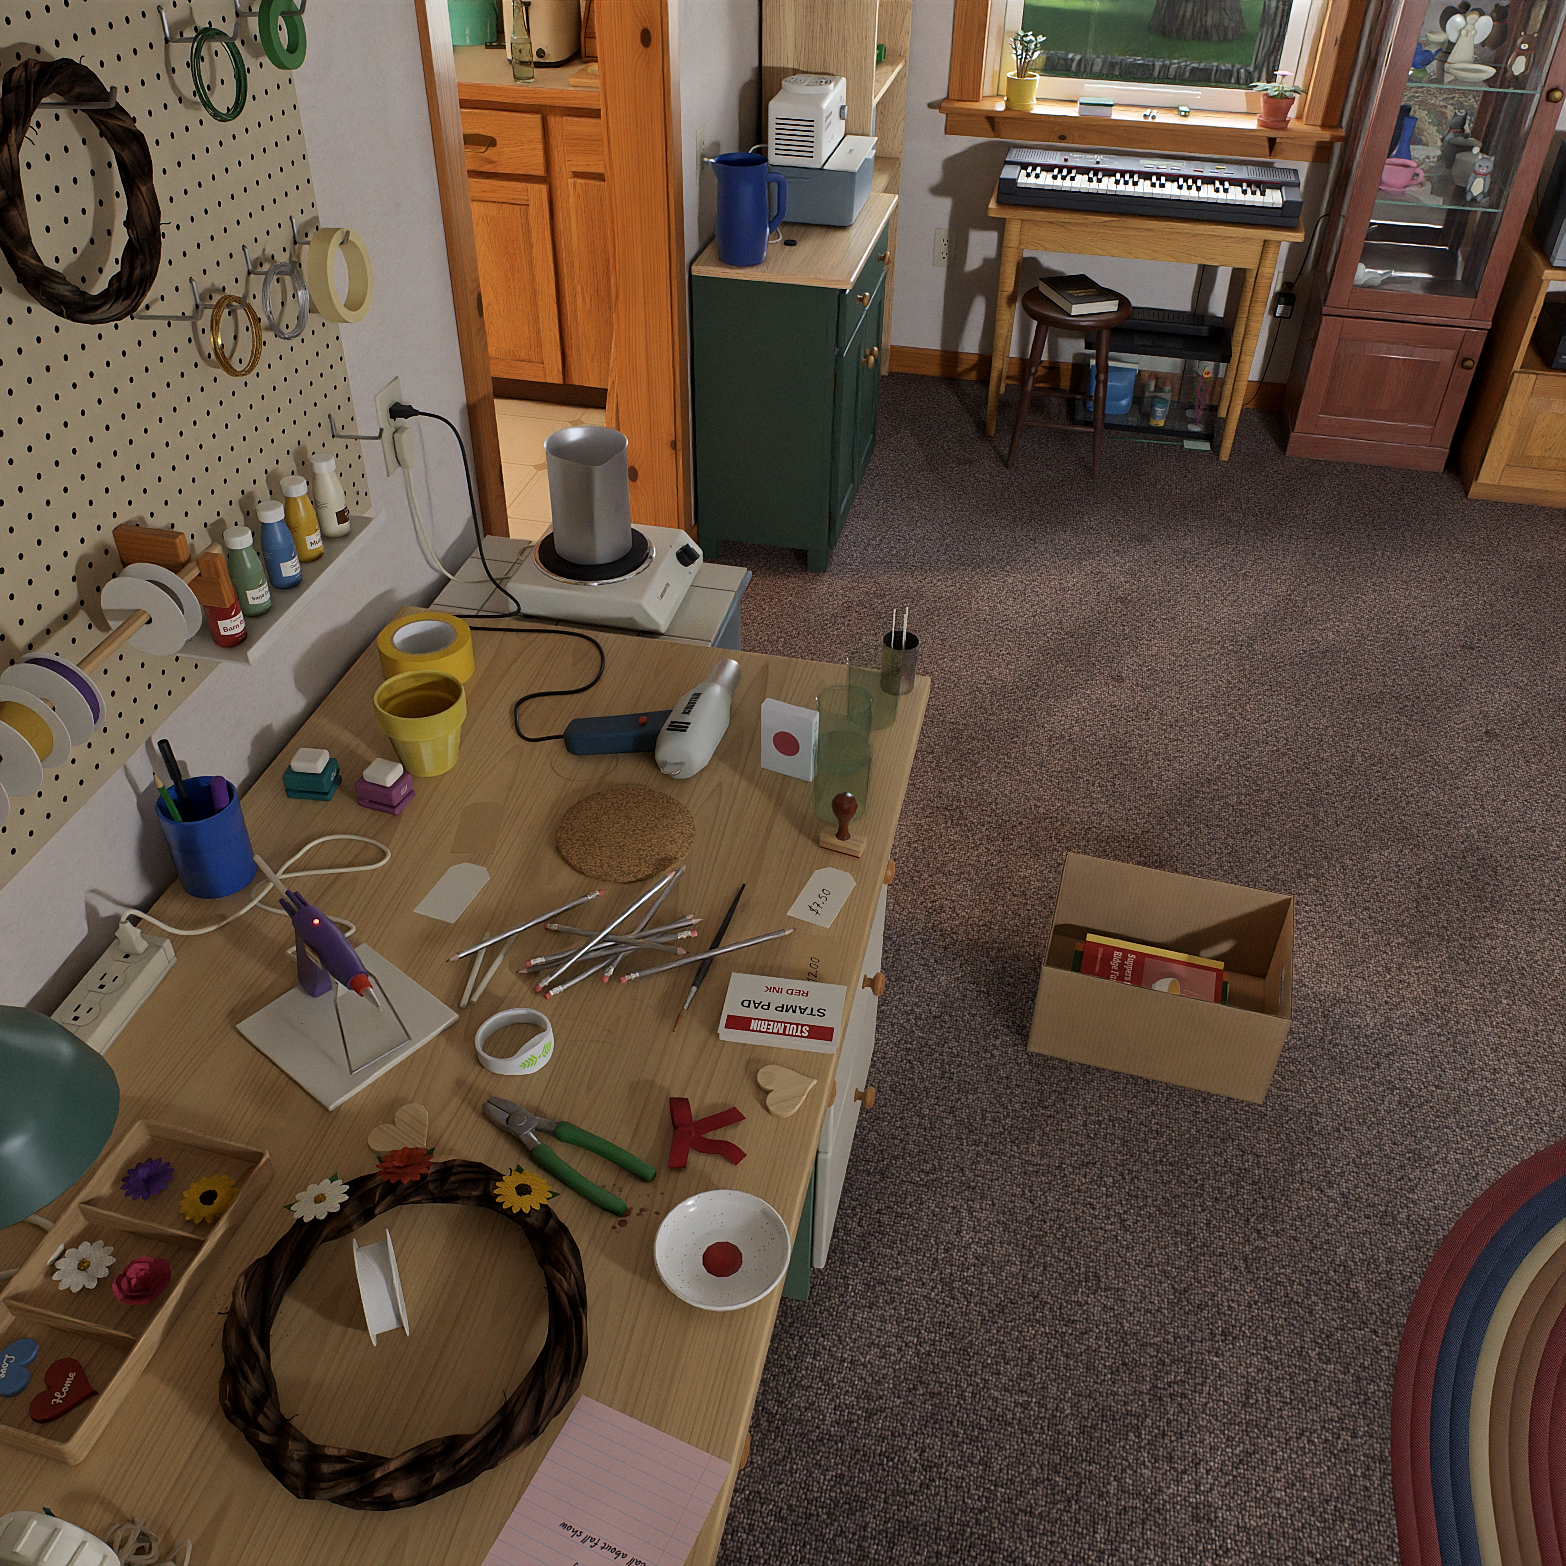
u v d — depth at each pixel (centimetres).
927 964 249.2
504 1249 117.3
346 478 174.9
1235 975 247.8
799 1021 135.7
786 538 351.5
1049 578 355.2
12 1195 76.7
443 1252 117.0
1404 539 374.3
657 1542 99.3
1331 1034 238.1
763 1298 114.2
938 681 318.4
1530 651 332.5
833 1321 195.4
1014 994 244.0
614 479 192.2
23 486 120.6
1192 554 366.0
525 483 390.8
